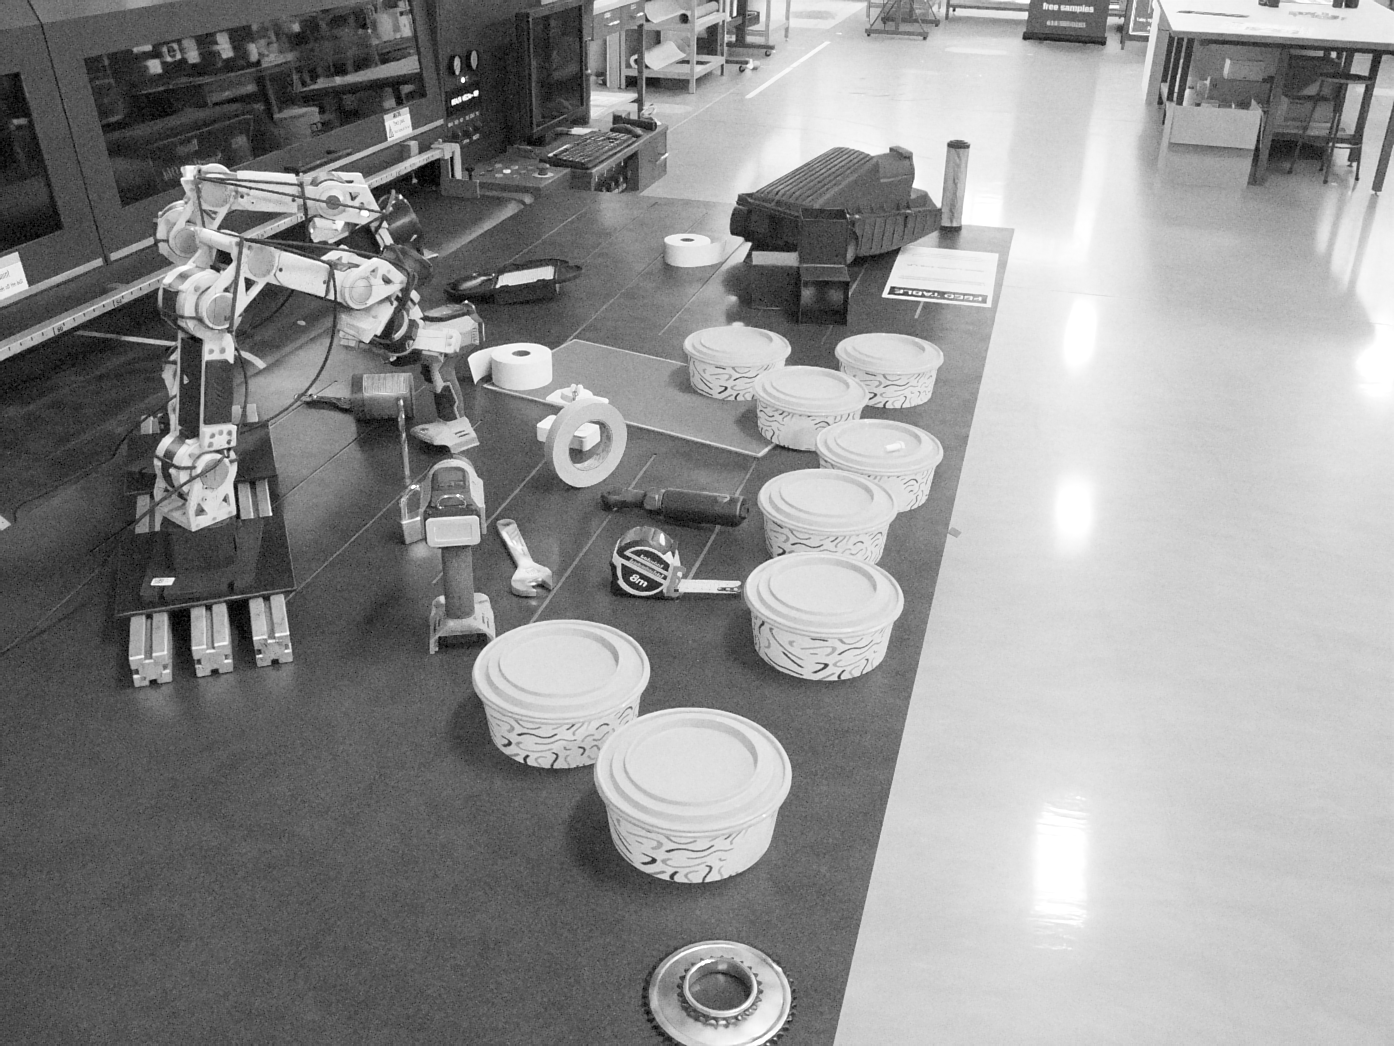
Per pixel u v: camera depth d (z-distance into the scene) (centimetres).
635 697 133.3
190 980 107.8
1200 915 242.7
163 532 154.5
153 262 243.5
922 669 314.3
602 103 867.2
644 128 426.3
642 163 417.6
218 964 109.4
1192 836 262.4
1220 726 295.9
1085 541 374.5
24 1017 103.9
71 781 130.1
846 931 114.3
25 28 209.8
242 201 172.0
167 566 157.9
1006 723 295.4
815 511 170.5
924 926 239.1
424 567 170.0
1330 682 312.6
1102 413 460.5
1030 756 284.8
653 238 314.0
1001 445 433.8
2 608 158.8
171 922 113.5
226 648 146.2
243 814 126.3
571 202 343.8
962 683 309.3
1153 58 1030.0
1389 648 326.6
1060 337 532.0
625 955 111.3
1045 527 381.7
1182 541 375.7
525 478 194.3
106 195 229.9
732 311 265.9
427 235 312.4
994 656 320.0
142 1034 102.7
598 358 239.1
